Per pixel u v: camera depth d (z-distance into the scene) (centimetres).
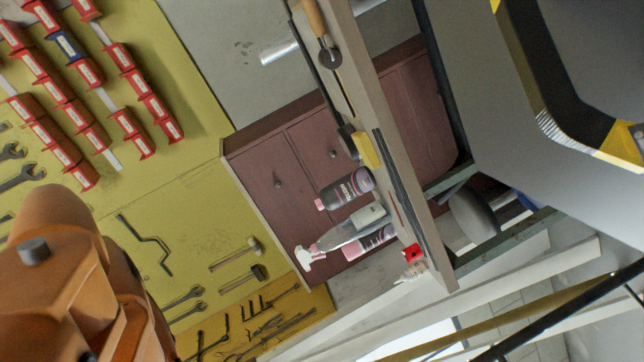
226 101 192.2
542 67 32.2
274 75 193.6
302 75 197.3
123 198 194.8
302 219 189.5
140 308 6.9
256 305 224.6
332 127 175.7
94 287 5.1
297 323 198.3
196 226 210.8
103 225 197.2
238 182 172.6
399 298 195.9
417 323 179.5
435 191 133.7
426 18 123.5
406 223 104.2
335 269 206.3
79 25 163.0
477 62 49.4
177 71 179.5
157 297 220.7
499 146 55.1
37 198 6.5
